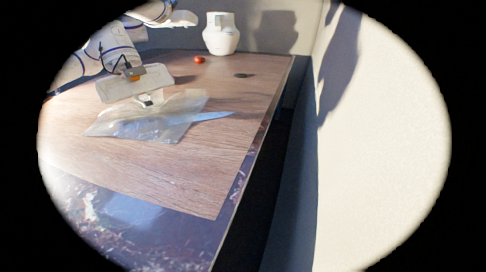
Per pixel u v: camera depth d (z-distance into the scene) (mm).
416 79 133
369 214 158
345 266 152
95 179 317
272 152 1491
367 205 167
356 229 169
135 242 229
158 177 330
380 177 162
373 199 161
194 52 1312
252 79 792
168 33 1681
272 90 691
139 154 380
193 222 262
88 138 420
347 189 225
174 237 241
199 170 348
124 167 347
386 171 155
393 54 176
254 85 730
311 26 1352
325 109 488
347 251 165
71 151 378
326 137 403
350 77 329
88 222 245
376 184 164
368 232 147
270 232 878
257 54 1273
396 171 140
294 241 385
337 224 216
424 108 121
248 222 995
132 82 425
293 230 433
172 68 930
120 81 411
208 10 1418
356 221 176
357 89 281
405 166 131
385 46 196
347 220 195
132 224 252
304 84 1531
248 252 853
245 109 558
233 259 821
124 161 361
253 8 1333
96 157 366
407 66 148
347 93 329
